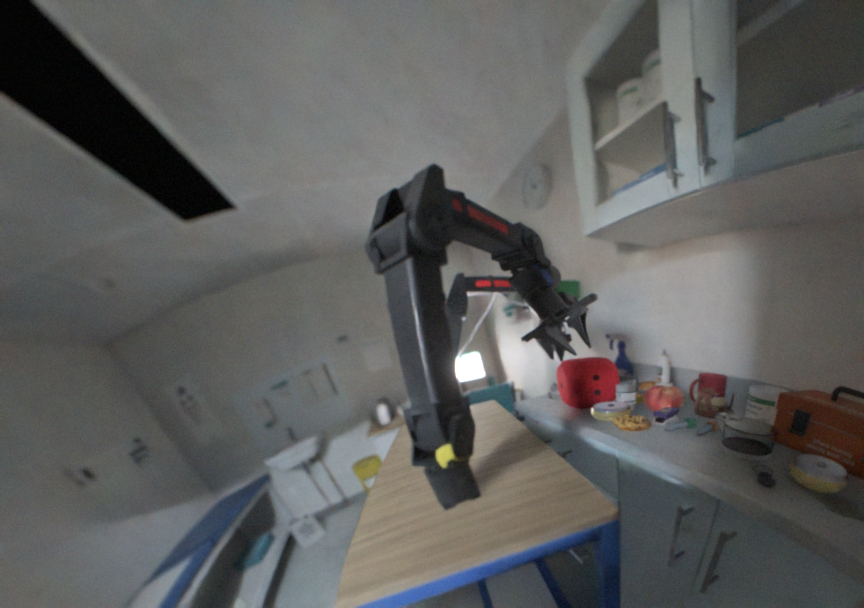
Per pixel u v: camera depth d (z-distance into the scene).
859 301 0.330
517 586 1.087
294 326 1.194
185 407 0.957
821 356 0.479
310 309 1.186
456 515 0.344
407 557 0.289
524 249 0.299
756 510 0.360
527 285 0.362
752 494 0.366
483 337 2.083
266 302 0.956
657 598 0.792
